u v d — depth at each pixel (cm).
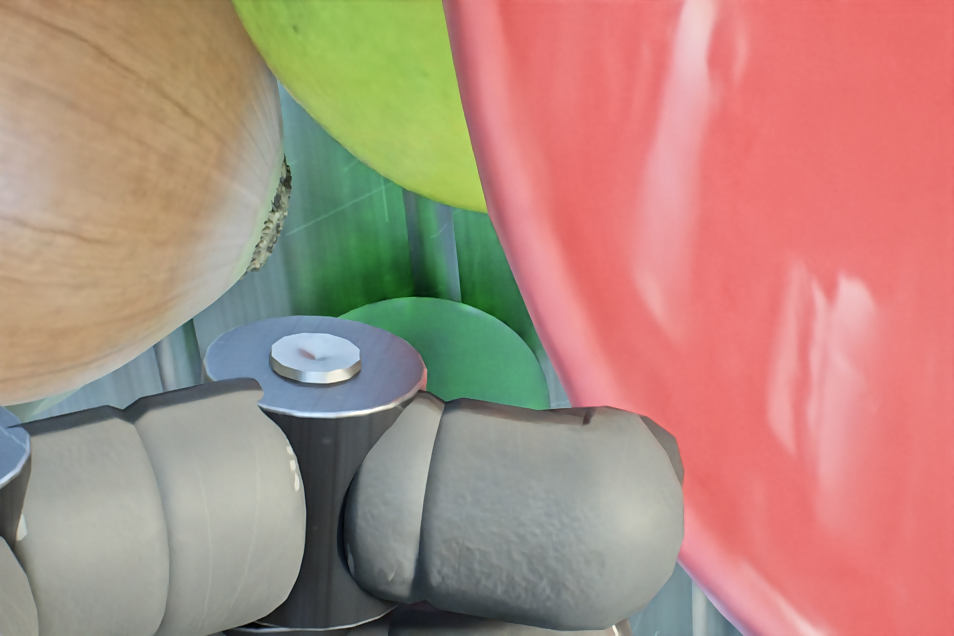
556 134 20.0
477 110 18.8
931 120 27.7
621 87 21.8
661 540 12.8
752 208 24.3
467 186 30.3
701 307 23.0
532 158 19.4
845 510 24.4
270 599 12.8
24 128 29.7
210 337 42.3
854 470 24.8
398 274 41.4
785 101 25.4
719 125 24.0
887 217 26.6
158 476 12.3
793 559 23.4
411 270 41.4
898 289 26.4
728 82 24.3
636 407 21.3
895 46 27.4
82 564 12.0
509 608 12.9
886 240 26.5
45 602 11.9
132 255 31.1
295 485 12.6
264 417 12.7
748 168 24.4
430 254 40.7
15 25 29.6
